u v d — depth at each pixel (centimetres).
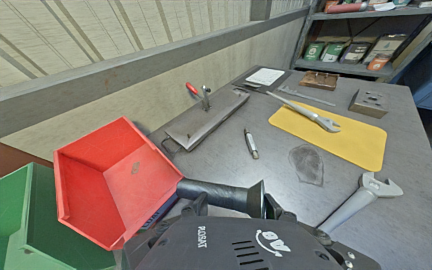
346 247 7.7
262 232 6.9
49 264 21.2
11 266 21.5
